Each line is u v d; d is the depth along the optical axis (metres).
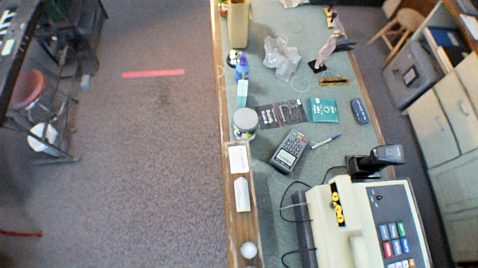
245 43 1.101
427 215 1.742
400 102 2.023
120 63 2.208
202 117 2.012
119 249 1.598
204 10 2.508
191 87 2.124
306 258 0.727
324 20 1.223
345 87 1.060
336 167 0.915
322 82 1.065
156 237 1.640
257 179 0.888
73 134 1.917
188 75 2.173
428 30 1.691
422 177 1.862
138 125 1.966
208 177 1.817
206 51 2.288
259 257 0.670
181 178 1.807
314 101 1.017
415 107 1.876
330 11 1.227
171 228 1.667
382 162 0.771
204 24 2.426
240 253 0.673
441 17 1.631
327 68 1.098
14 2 2.586
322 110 1.002
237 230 0.697
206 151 1.897
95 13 2.263
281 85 1.053
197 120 2.000
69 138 1.902
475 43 1.266
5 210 1.650
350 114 1.007
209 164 1.856
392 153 0.757
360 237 0.567
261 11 1.231
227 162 0.776
